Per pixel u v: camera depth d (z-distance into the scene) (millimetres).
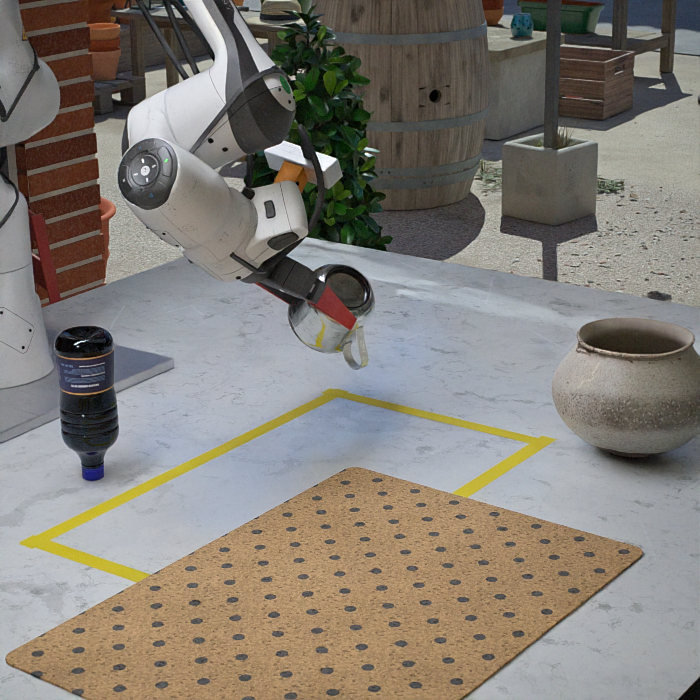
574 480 1739
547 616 1453
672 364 1723
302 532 1621
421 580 1521
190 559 1568
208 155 1659
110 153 7346
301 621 1450
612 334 1834
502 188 6180
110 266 5641
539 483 1733
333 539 1605
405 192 6260
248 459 1804
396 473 1763
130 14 8414
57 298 3112
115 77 8349
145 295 2382
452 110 6166
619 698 1329
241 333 2213
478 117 6287
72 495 1719
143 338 2199
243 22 1671
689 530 1621
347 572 1538
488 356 2113
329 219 3009
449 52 6095
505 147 6120
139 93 8397
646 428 1709
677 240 5860
